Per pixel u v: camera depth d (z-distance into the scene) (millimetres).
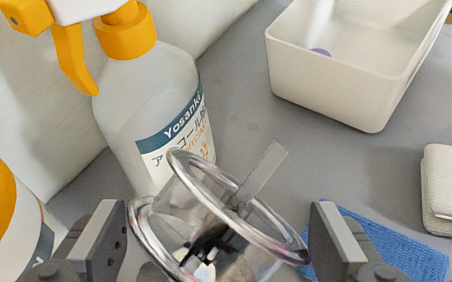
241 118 408
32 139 331
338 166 359
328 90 362
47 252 217
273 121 401
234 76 448
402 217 322
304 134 386
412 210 325
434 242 307
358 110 358
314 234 133
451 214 295
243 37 490
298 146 378
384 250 295
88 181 380
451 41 444
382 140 371
